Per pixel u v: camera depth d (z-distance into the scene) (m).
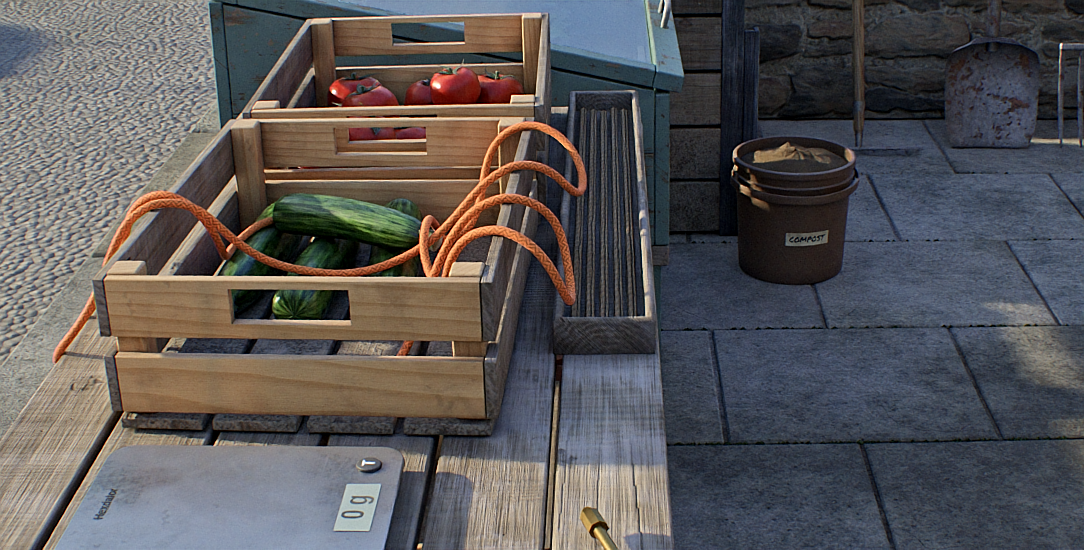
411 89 1.815
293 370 1.120
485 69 1.834
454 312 1.093
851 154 3.350
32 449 1.128
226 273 1.304
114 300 1.109
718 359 3.016
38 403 1.198
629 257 1.413
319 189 1.484
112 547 0.968
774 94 4.466
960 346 3.042
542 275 1.421
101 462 1.108
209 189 1.375
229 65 2.046
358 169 1.516
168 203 1.235
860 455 2.645
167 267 1.461
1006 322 3.138
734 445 2.693
